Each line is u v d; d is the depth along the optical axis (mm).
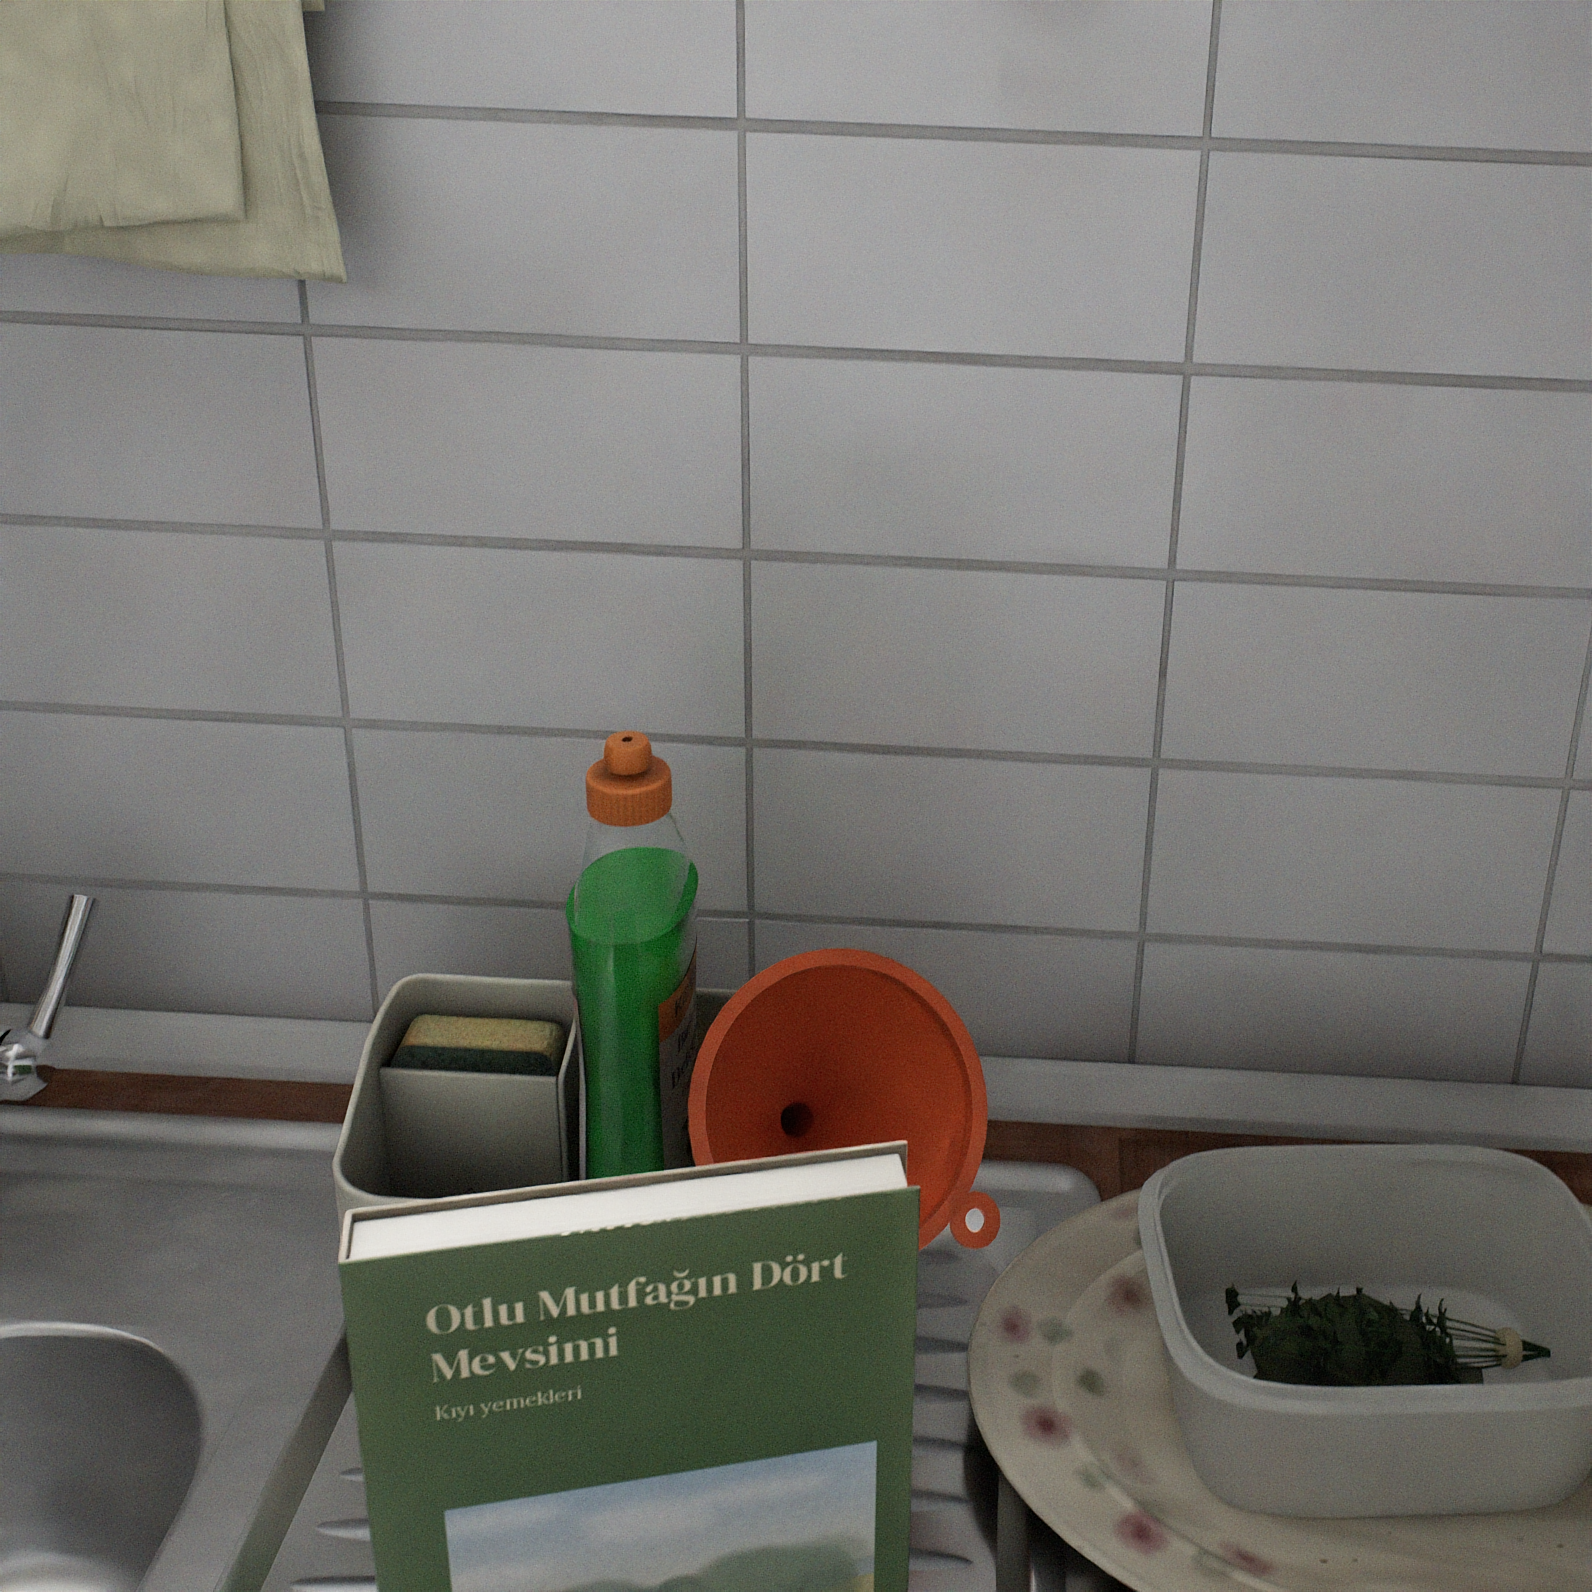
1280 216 759
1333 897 879
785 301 781
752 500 816
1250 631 829
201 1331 759
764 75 747
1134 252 767
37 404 813
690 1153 755
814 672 846
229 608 846
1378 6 727
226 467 820
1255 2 728
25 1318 762
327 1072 919
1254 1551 669
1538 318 771
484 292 786
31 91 704
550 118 758
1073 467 804
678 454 809
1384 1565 667
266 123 715
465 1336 504
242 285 789
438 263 782
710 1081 705
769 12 738
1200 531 812
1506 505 802
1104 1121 908
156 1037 925
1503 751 846
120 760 879
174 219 721
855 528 819
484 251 779
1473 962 888
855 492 812
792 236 771
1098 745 853
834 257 773
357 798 882
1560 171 748
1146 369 787
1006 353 786
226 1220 820
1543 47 730
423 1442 514
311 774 877
